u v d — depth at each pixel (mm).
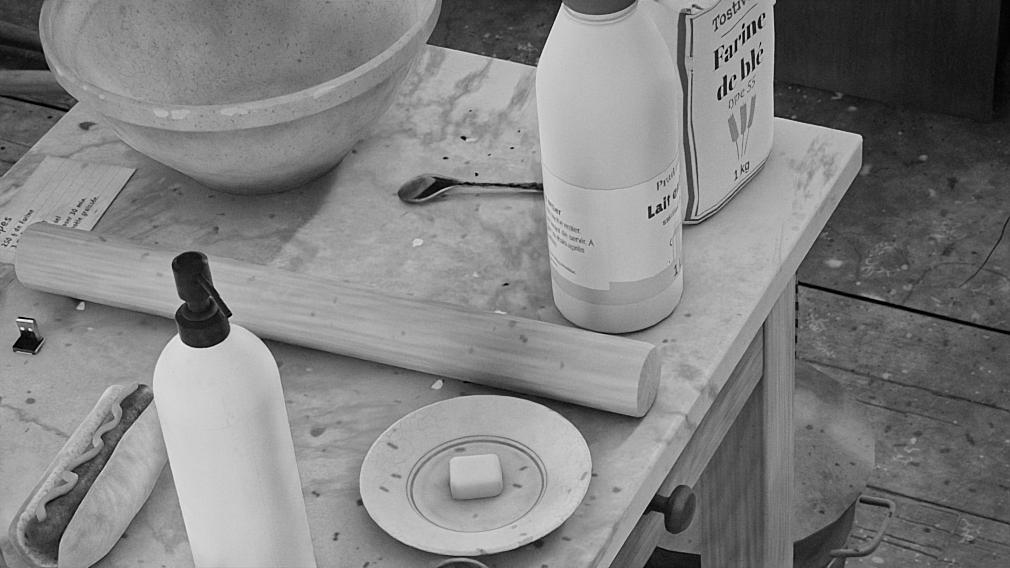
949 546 2550
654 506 1597
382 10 1749
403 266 1642
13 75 2360
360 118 1640
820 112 3129
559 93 1451
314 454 1513
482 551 1410
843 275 2886
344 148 1681
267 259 1661
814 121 3116
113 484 1446
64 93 2359
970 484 2614
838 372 2763
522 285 1616
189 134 1600
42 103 3319
